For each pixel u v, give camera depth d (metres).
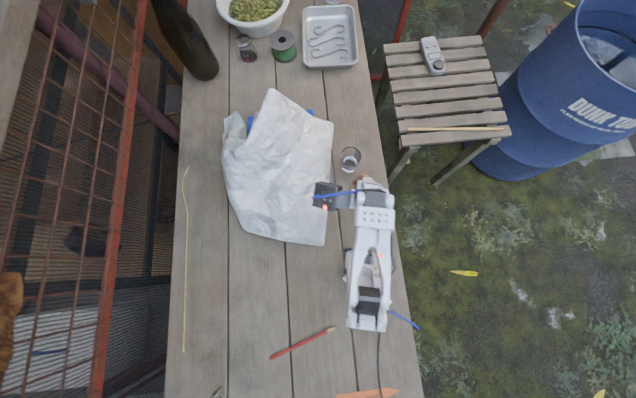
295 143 0.600
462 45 1.058
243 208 0.560
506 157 1.302
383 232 0.358
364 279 0.428
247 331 0.554
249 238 0.607
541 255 1.405
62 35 0.552
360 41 0.751
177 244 0.607
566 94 0.916
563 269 1.383
